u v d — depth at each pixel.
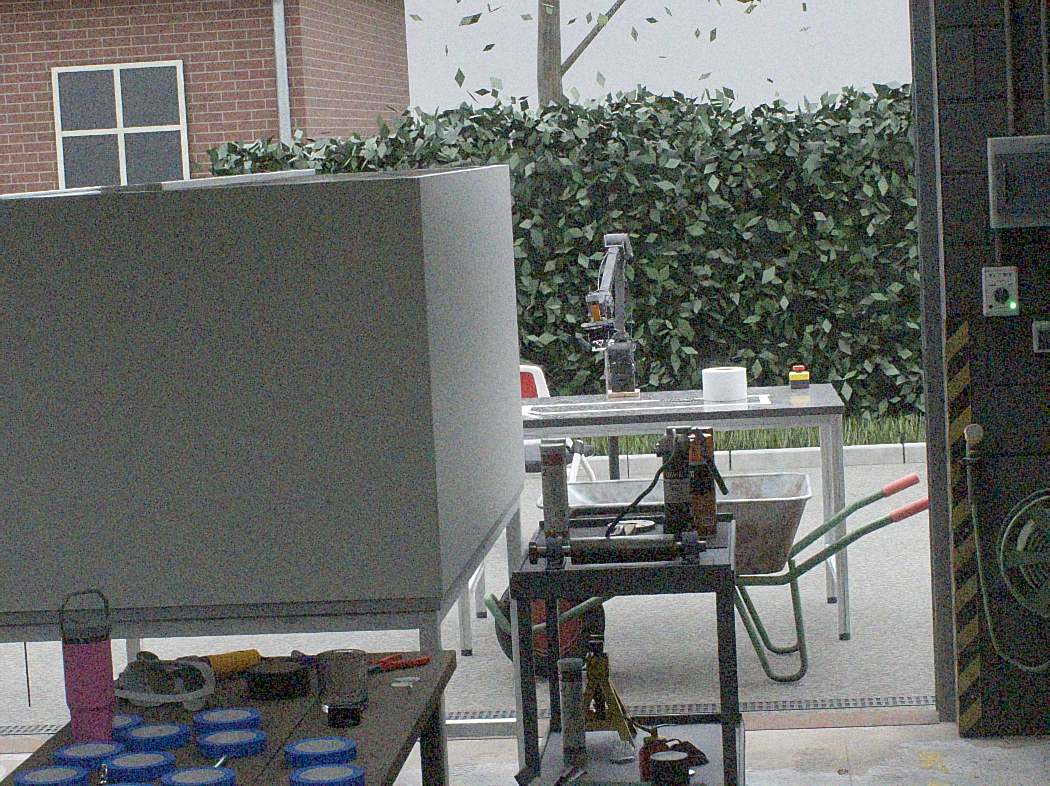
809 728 7.496
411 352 5.050
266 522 5.113
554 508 5.947
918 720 7.511
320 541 5.107
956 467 7.203
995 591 7.236
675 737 6.200
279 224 5.049
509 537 6.772
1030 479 7.195
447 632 9.297
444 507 5.175
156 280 5.083
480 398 5.868
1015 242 7.137
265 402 5.088
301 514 5.105
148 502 5.131
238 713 4.342
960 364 7.173
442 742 4.848
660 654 8.700
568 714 5.949
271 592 5.127
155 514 5.133
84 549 5.154
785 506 8.026
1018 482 7.199
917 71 7.306
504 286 6.484
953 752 7.119
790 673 8.285
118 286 5.092
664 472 5.827
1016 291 7.090
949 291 7.161
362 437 5.077
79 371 5.117
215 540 5.127
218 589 5.136
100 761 4.055
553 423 8.738
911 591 9.615
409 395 5.059
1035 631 7.238
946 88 7.104
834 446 8.703
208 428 5.104
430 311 5.094
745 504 8.032
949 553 7.439
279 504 5.107
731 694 5.591
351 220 5.035
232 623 5.157
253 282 5.066
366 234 5.035
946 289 7.166
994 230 7.117
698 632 9.048
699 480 6.023
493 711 7.951
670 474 5.815
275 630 5.150
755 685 8.134
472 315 5.785
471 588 8.946
